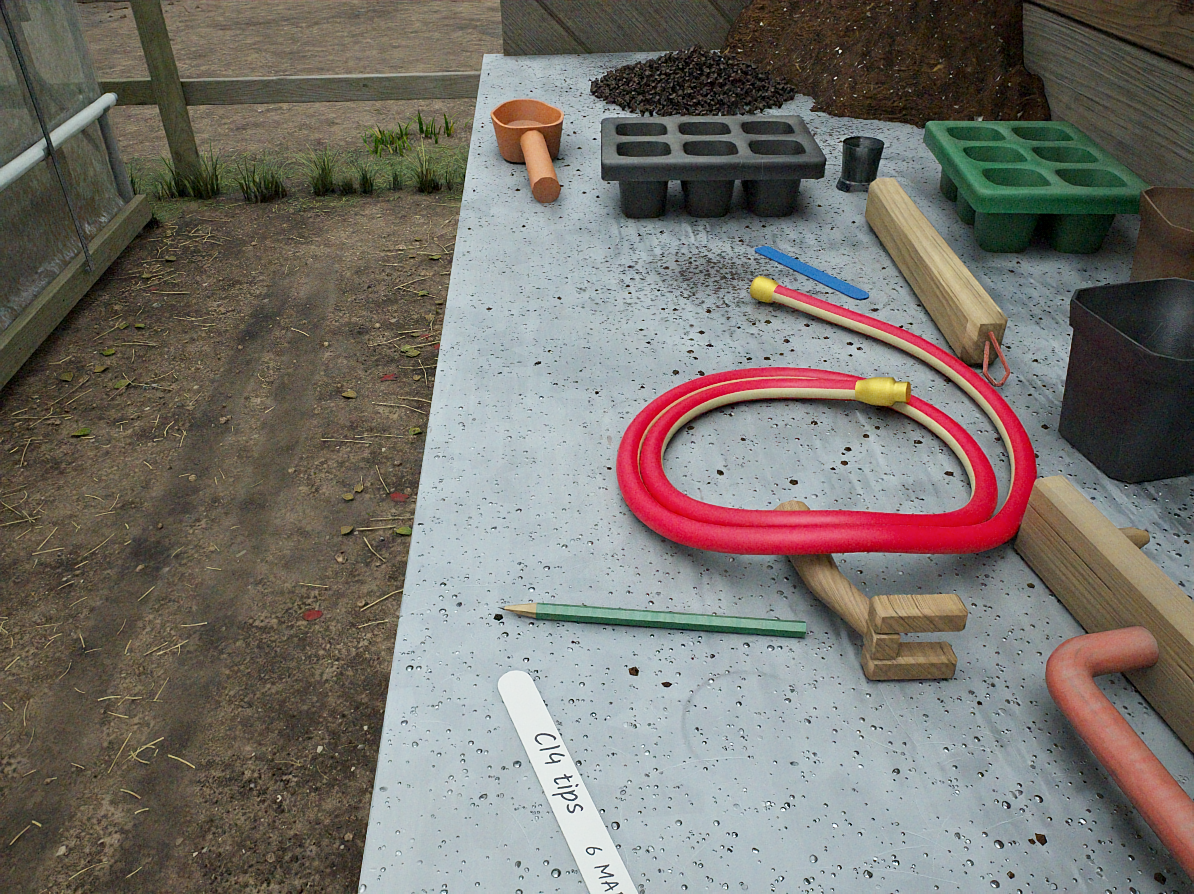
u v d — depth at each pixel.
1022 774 0.386
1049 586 0.471
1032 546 0.481
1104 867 0.352
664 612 0.456
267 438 2.140
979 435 0.588
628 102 1.210
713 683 0.428
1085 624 0.447
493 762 0.395
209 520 1.899
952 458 0.568
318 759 1.422
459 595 0.477
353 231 3.151
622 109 1.199
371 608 1.685
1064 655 0.396
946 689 0.423
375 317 2.626
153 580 1.756
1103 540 0.432
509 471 0.564
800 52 1.280
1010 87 1.065
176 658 1.594
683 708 0.416
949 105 1.098
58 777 1.403
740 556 0.499
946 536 0.450
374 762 1.417
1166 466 0.539
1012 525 0.486
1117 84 0.929
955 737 0.402
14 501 1.959
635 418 0.585
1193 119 0.823
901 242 0.774
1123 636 0.403
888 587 0.477
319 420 2.196
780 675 0.431
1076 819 0.369
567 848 0.362
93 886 1.260
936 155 0.892
